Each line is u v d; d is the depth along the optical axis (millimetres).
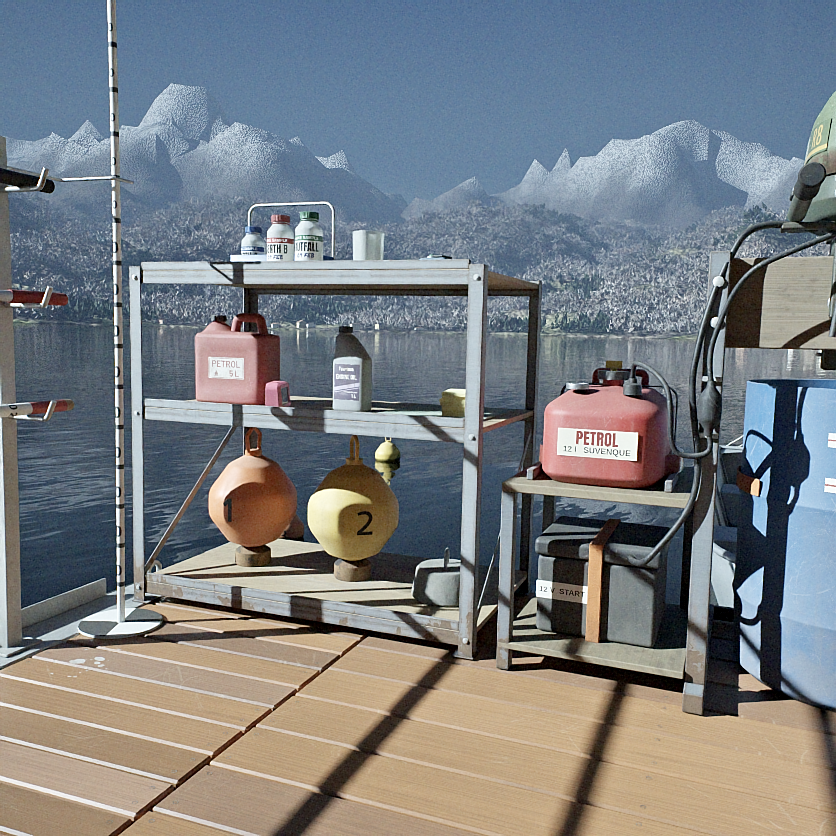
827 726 1642
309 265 1977
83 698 1682
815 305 1608
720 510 5367
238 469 2346
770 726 1633
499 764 1457
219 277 2075
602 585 1852
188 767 1426
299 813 1300
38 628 2055
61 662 1862
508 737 1554
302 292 2608
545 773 1432
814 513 1663
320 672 1846
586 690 1768
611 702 1714
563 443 1787
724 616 2204
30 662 1856
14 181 1769
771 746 1554
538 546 1891
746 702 1736
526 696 1731
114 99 1946
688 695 1667
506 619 1843
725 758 1502
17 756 1457
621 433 1740
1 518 1883
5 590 1898
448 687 1764
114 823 1268
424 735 1553
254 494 2306
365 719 1611
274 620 2142
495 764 1457
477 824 1280
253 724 1590
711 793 1388
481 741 1536
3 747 1487
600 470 1764
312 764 1443
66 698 1681
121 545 2064
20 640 1943
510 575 1830
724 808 1346
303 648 1959
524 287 2255
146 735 1535
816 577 1671
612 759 1485
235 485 2320
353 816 1295
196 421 2141
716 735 1588
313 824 1272
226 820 1279
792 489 1698
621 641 1849
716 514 4986
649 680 1829
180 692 1715
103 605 2229
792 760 1510
